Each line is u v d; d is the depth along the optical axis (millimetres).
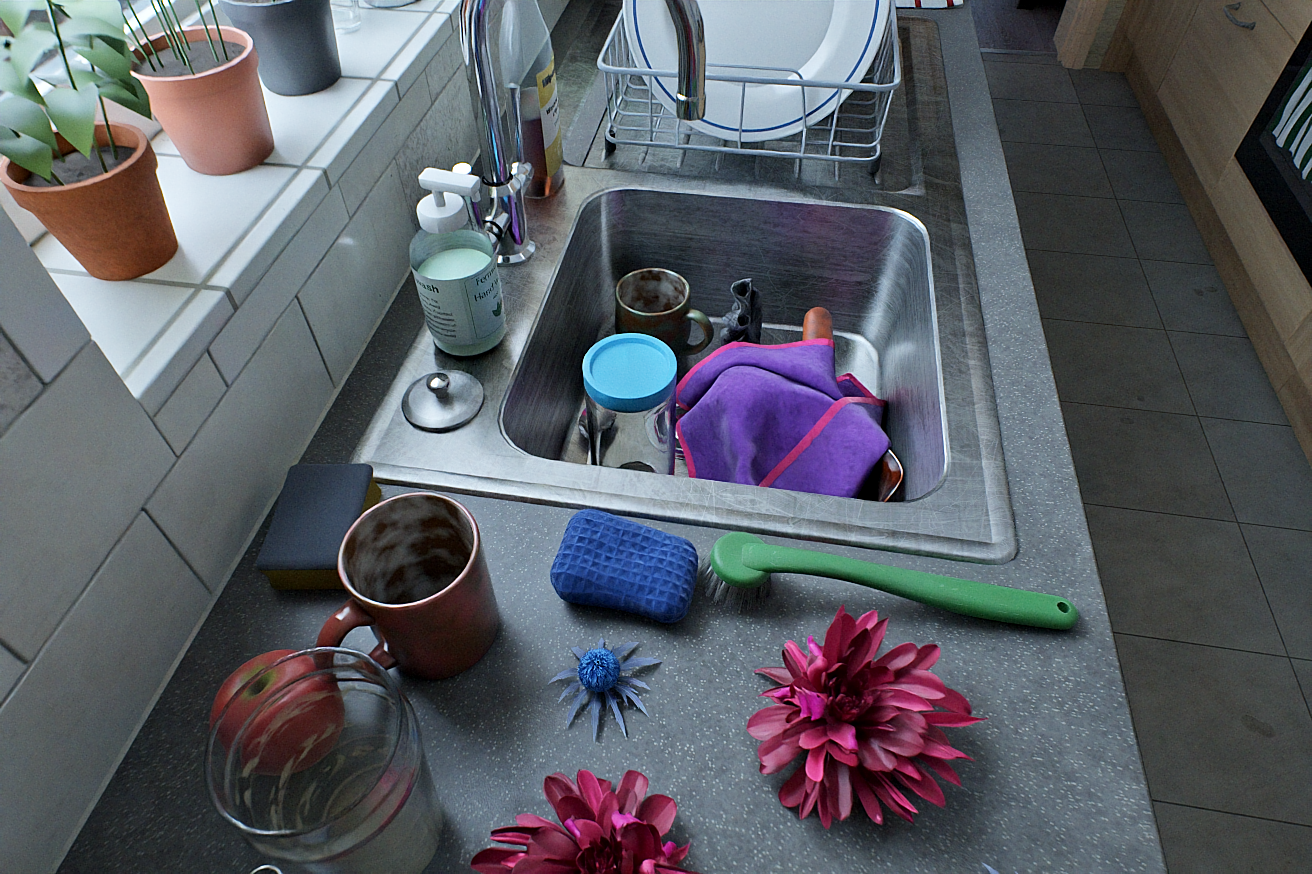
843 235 900
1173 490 1754
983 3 3488
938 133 971
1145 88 2844
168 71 583
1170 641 1521
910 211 864
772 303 977
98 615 460
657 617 534
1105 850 453
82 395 431
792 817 466
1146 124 2792
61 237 512
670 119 1013
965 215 856
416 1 850
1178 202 2478
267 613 556
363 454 645
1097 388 1959
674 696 514
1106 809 467
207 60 595
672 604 528
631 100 992
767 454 795
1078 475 1784
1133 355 2034
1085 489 1758
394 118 739
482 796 475
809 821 465
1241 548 1655
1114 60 3023
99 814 471
